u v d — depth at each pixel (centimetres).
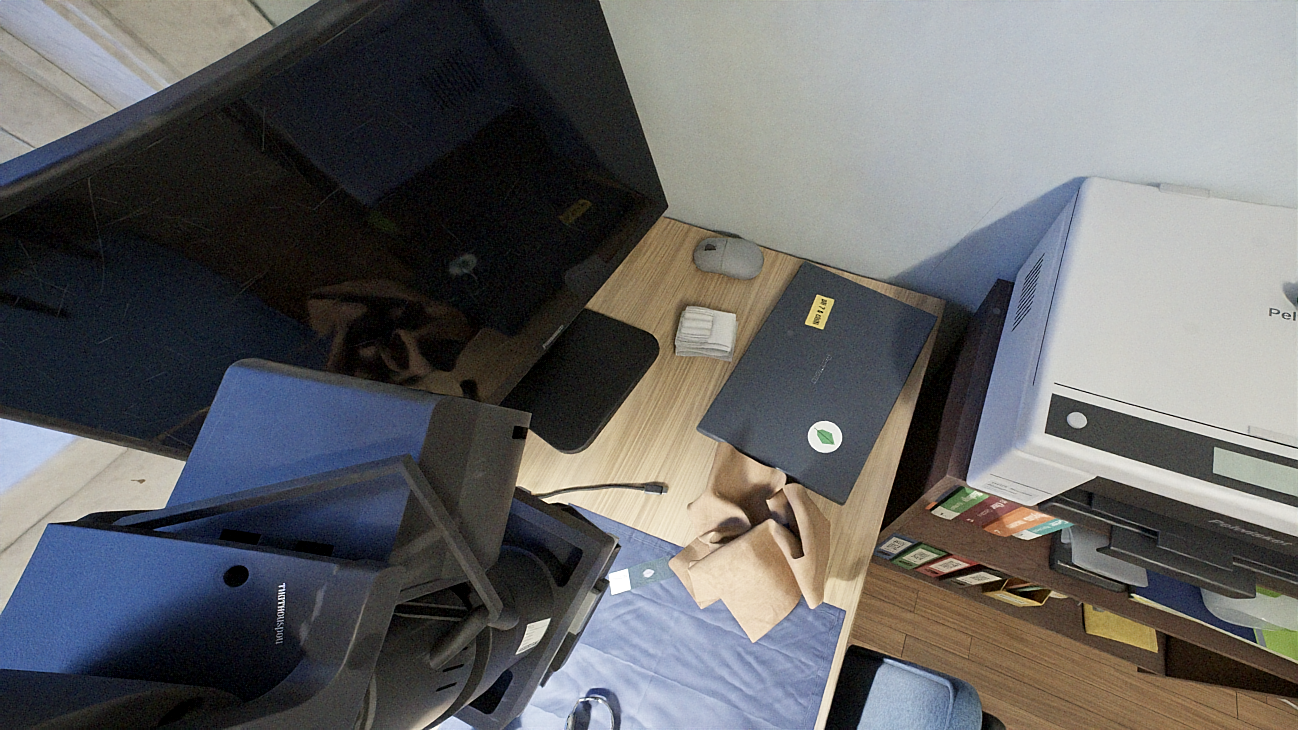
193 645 12.4
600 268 61.5
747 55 57.3
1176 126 50.1
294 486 13.1
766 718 54.2
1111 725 119.4
